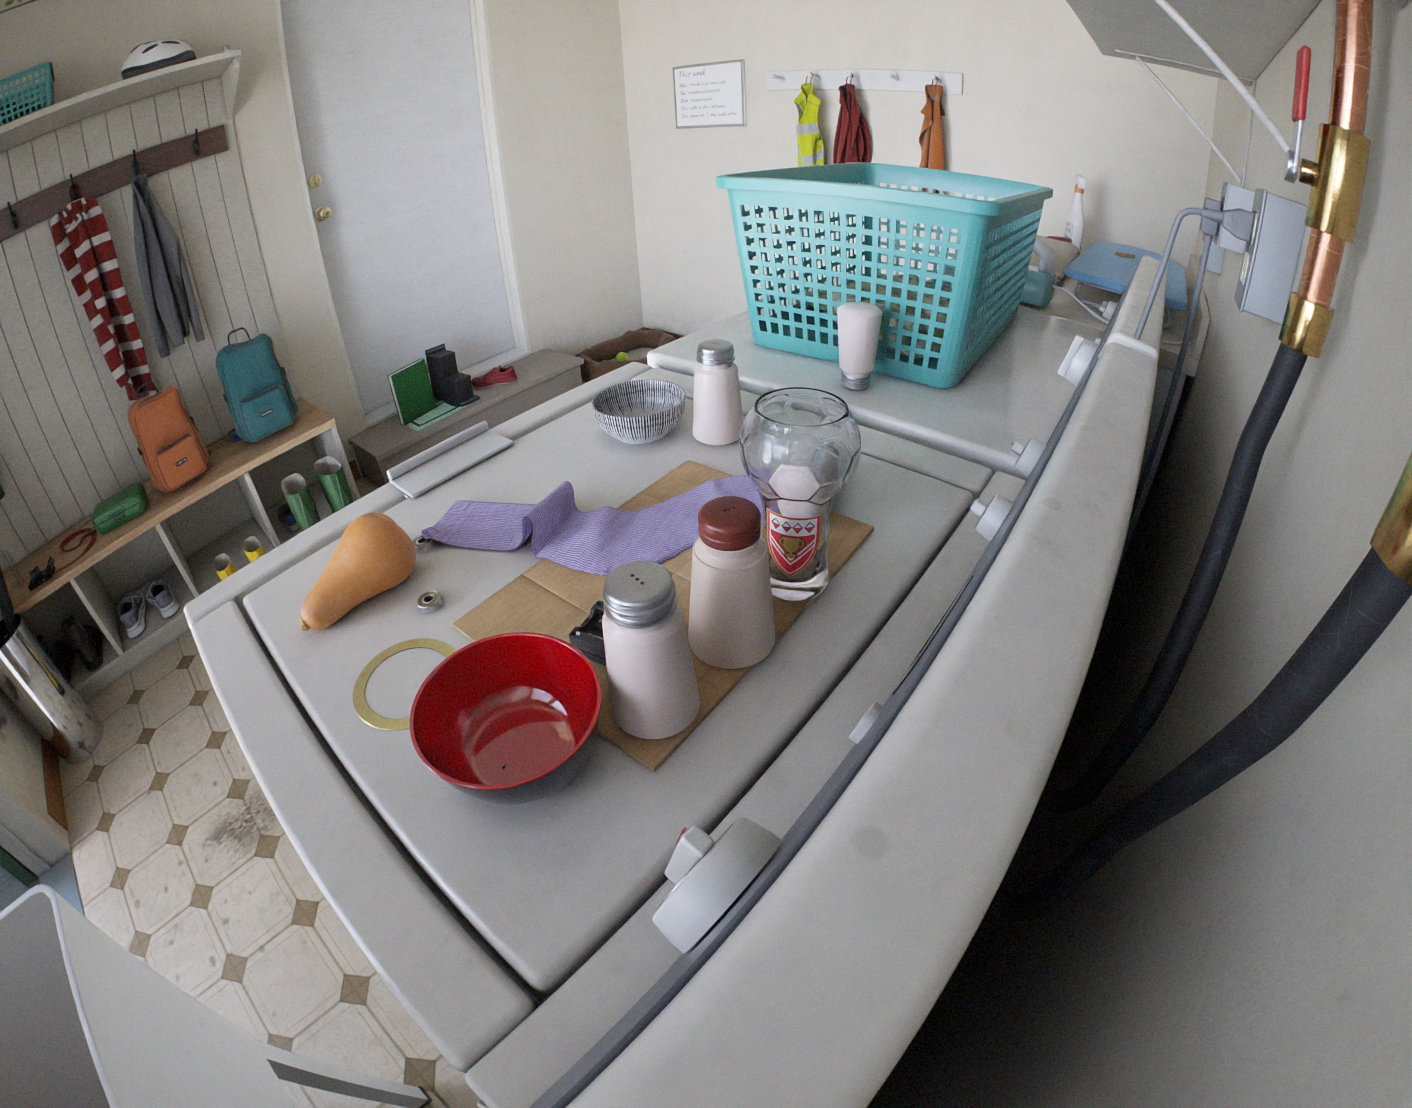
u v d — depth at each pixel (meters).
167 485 1.596
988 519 0.420
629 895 0.301
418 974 0.258
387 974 0.257
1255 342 0.483
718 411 0.653
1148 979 0.200
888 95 2.064
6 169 0.932
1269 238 0.353
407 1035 0.870
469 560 0.540
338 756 0.375
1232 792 0.224
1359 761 0.125
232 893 1.058
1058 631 0.214
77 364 1.410
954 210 0.619
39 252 1.153
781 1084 0.106
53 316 1.278
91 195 1.218
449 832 0.330
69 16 0.846
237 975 0.902
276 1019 0.845
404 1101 0.710
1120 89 1.503
